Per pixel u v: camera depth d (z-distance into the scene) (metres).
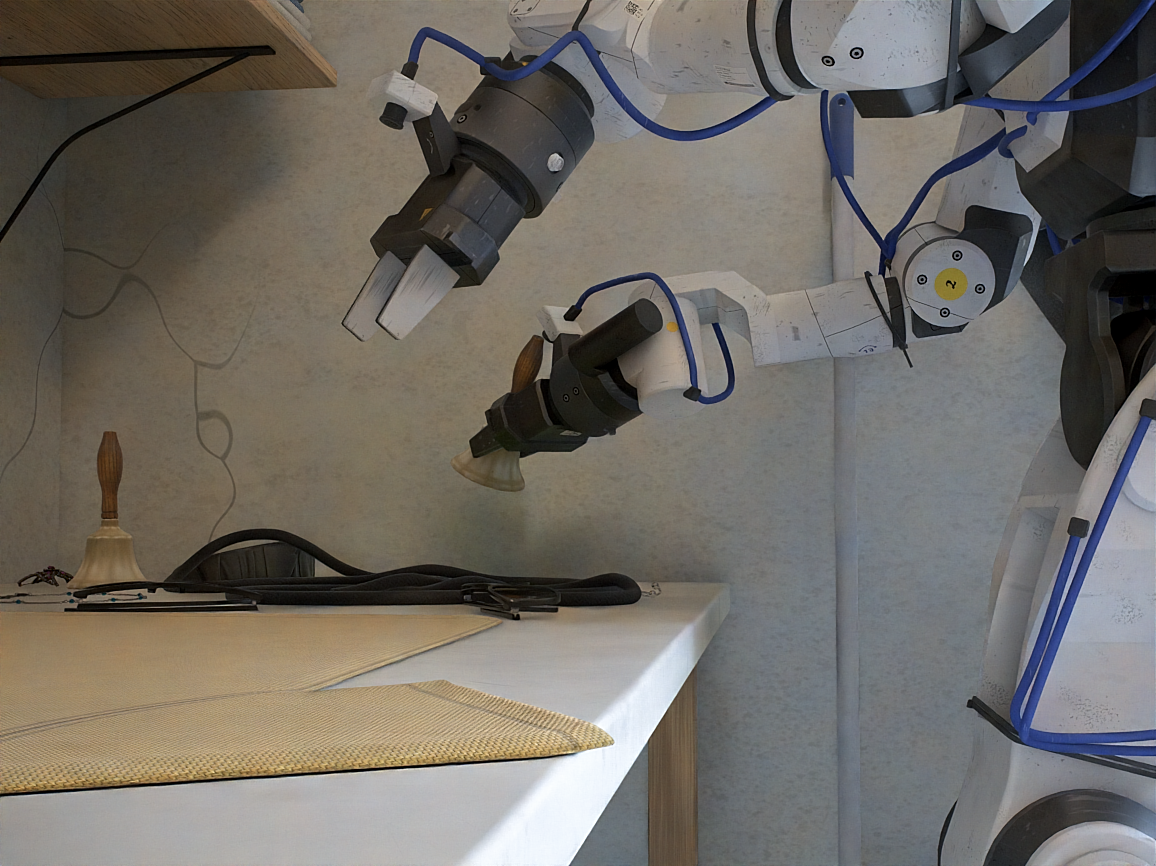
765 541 1.712
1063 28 1.027
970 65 0.891
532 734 0.444
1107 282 1.042
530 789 0.386
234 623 0.943
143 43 1.575
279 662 0.682
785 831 1.691
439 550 1.761
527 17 1.038
